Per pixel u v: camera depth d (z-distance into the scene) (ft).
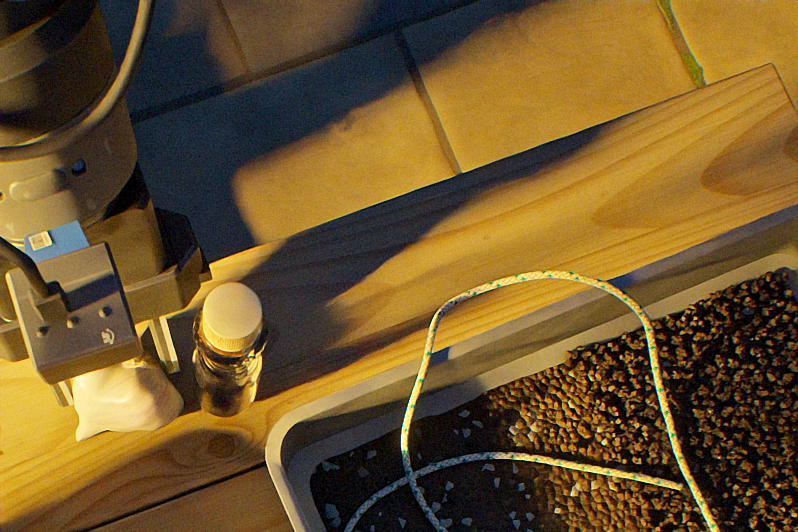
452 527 1.563
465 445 1.584
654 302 1.601
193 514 1.682
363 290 1.738
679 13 4.885
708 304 1.602
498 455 1.564
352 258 1.746
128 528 1.678
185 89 4.807
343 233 1.752
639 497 1.562
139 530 1.678
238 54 4.843
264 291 1.736
